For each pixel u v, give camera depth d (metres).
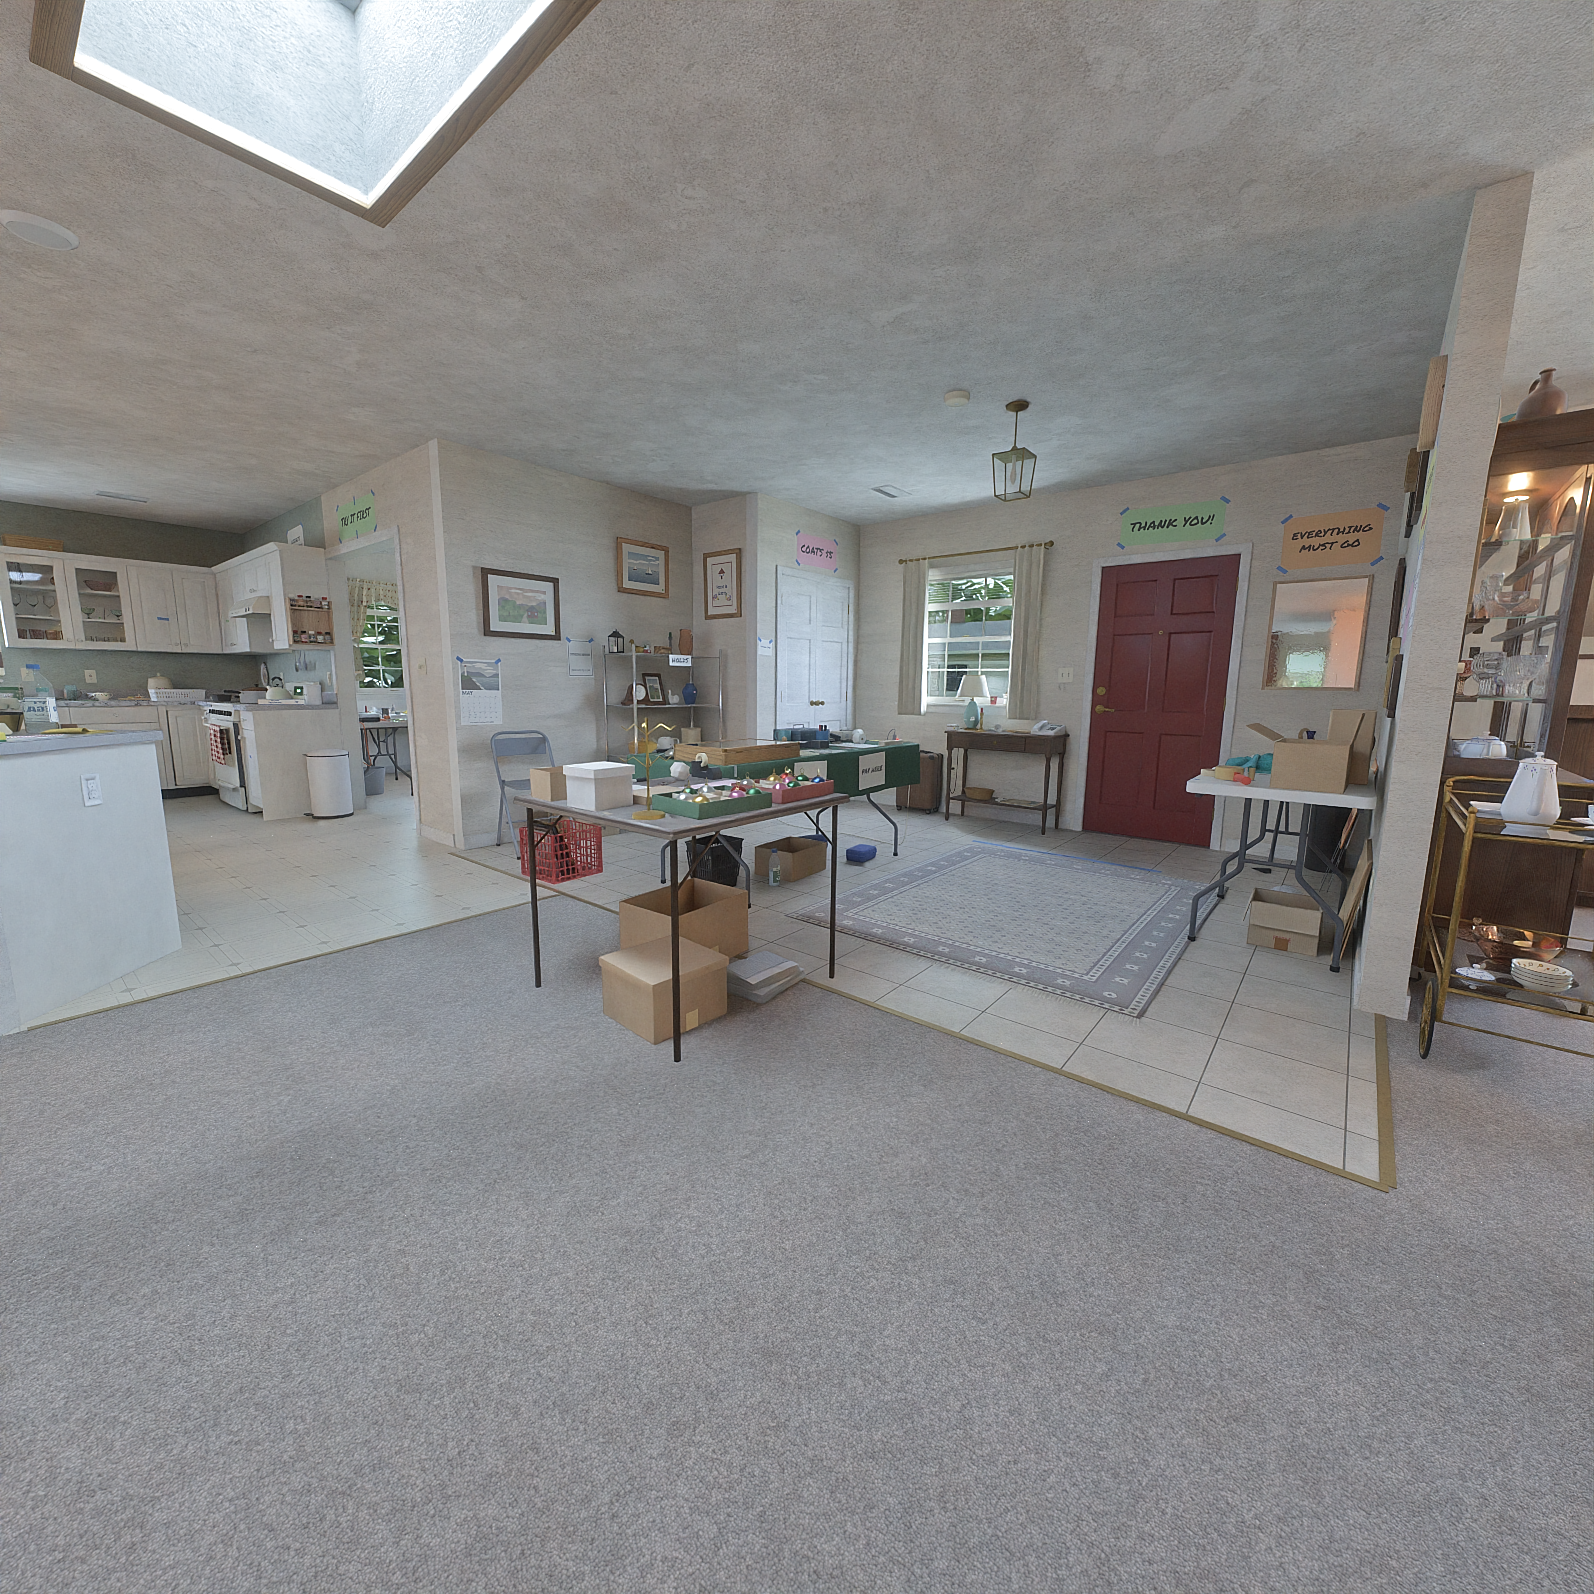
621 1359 1.145
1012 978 2.644
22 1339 1.168
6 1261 1.324
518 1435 1.028
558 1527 0.916
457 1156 1.630
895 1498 0.953
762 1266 1.331
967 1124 1.769
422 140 1.898
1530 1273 1.333
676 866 1.956
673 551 5.683
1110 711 5.179
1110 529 5.039
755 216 2.181
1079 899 3.637
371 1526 0.915
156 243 2.349
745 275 2.497
